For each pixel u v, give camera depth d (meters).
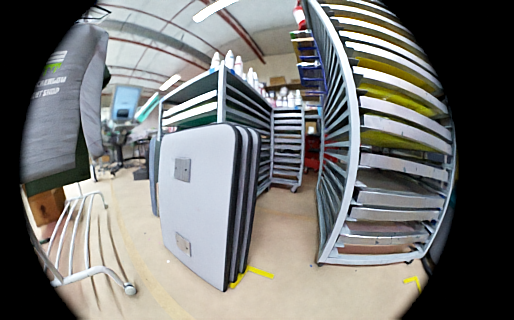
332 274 0.299
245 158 0.322
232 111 0.608
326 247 0.301
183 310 0.200
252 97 0.914
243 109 0.758
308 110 2.403
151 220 0.695
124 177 1.713
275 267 0.413
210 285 0.328
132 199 0.952
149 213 0.776
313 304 0.201
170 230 0.439
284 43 2.049
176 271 0.365
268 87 2.760
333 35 0.157
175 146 0.407
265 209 0.937
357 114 0.209
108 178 1.571
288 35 1.707
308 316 0.160
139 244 0.455
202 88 0.713
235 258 0.337
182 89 0.638
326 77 0.516
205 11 0.897
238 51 2.629
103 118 3.225
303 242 0.542
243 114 0.706
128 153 4.821
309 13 0.275
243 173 0.324
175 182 0.402
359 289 0.163
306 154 2.045
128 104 1.499
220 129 0.300
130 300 0.150
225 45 2.320
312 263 0.393
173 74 3.515
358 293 0.150
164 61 2.543
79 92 0.122
